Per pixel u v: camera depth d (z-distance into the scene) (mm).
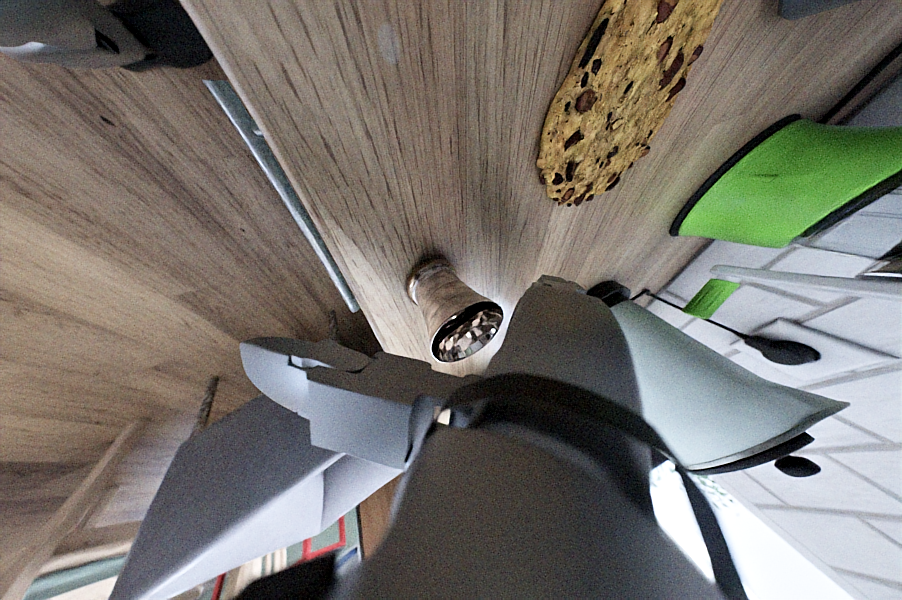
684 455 250
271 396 84
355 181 105
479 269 184
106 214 679
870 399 371
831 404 226
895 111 296
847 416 392
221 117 645
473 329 154
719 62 165
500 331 278
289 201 184
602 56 113
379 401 61
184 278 828
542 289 90
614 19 108
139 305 830
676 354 260
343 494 1159
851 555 466
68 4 278
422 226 135
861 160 220
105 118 594
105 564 963
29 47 332
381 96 91
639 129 149
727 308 436
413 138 105
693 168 237
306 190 99
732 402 230
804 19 178
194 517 737
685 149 210
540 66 112
